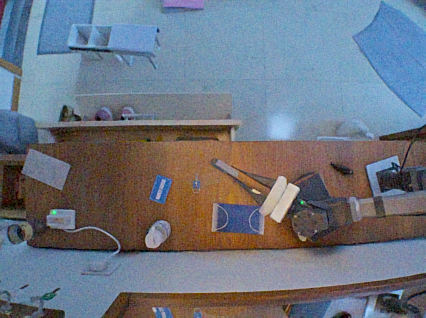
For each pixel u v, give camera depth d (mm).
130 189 796
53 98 1731
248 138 1746
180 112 1168
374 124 1777
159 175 799
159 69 1764
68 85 1740
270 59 1789
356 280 546
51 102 1729
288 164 814
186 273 630
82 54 1664
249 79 1775
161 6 1797
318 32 1814
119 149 803
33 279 544
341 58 1805
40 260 678
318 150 819
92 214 787
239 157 811
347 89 1789
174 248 787
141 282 571
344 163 819
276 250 809
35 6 1778
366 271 592
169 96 1121
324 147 820
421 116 1782
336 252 760
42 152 796
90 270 609
